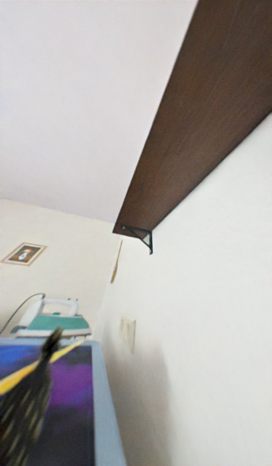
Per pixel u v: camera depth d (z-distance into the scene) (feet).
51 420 0.443
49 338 0.406
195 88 0.454
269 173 0.424
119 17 1.666
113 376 1.038
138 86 2.194
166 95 0.475
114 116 2.590
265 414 0.259
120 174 3.809
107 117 2.615
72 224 5.473
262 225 0.388
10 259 3.596
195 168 0.722
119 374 0.948
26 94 2.411
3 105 2.589
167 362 0.552
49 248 4.270
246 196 0.474
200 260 0.580
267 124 0.498
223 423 0.314
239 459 0.270
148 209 1.089
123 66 2.018
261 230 0.386
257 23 0.341
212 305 0.449
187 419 0.395
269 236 0.361
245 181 0.501
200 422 0.360
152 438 0.489
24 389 0.307
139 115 2.541
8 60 2.066
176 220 0.956
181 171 0.746
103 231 5.747
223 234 0.511
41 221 5.061
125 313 1.311
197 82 0.441
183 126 0.554
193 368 0.434
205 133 0.570
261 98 0.461
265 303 0.319
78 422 0.445
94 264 4.337
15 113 2.691
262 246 0.369
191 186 0.835
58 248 4.375
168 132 0.579
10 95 2.444
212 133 0.568
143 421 0.562
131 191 0.921
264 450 0.245
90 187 4.382
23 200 5.376
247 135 0.563
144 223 1.296
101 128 2.797
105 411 0.499
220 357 0.370
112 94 2.310
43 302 1.525
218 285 0.454
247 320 0.341
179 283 0.663
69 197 4.945
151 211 1.110
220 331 0.395
